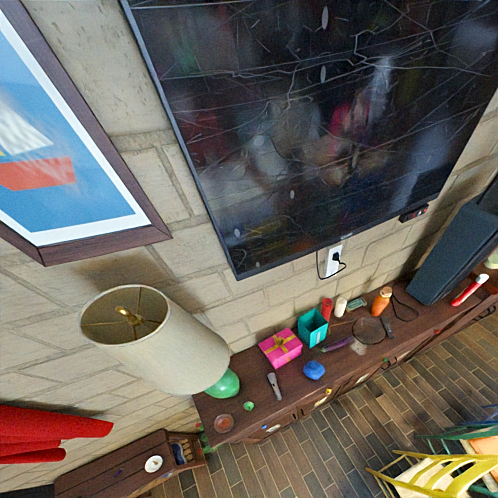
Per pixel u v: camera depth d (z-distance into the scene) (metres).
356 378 1.227
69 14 0.252
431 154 0.536
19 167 0.302
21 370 0.532
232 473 1.459
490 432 0.971
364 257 0.807
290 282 0.705
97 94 0.290
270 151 0.362
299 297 0.796
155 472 1.061
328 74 0.333
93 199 0.348
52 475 1.043
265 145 0.354
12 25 0.238
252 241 0.463
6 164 0.297
